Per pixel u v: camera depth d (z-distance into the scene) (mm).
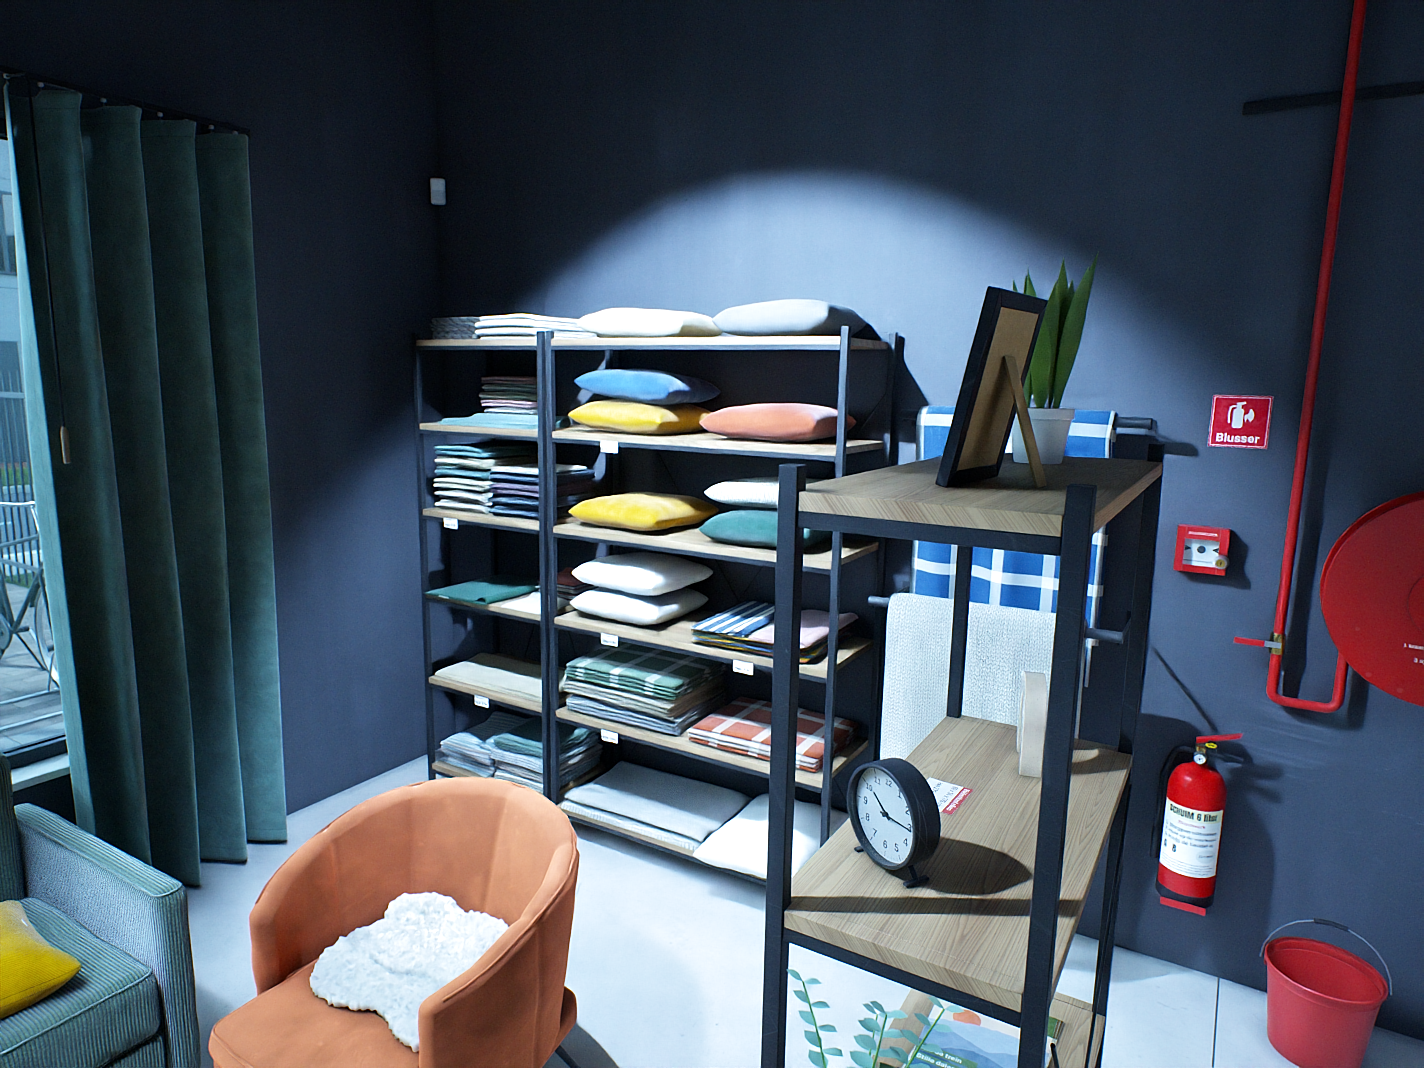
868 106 3045
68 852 2380
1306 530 2563
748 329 2916
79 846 2375
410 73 3920
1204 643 2737
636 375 3197
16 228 2654
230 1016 2020
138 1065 2145
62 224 2704
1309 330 2496
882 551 3183
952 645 1759
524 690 3701
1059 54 2724
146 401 2914
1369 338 2429
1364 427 2461
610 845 3580
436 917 2312
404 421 4084
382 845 2395
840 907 1128
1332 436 2501
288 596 3673
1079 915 1139
